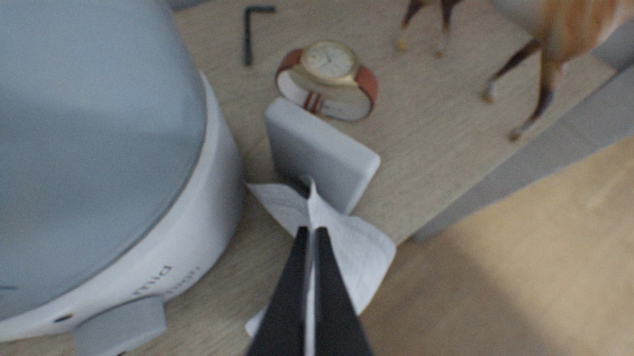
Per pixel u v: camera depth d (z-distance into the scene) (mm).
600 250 1013
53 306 91
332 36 286
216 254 164
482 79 274
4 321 87
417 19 309
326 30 289
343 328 55
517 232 1019
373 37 290
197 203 117
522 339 861
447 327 859
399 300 883
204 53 261
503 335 862
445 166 226
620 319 911
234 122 229
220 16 286
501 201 1071
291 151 161
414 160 226
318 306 62
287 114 145
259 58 263
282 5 302
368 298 164
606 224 1062
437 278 923
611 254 1009
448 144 236
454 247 975
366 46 283
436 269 936
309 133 141
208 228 137
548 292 931
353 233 177
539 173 469
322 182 170
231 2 297
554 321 892
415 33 298
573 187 1125
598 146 379
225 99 238
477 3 332
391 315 862
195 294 170
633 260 1006
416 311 873
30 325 90
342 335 54
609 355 861
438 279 922
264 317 57
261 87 248
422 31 300
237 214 174
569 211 1075
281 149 168
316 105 235
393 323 852
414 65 276
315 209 104
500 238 1003
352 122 238
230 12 290
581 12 159
